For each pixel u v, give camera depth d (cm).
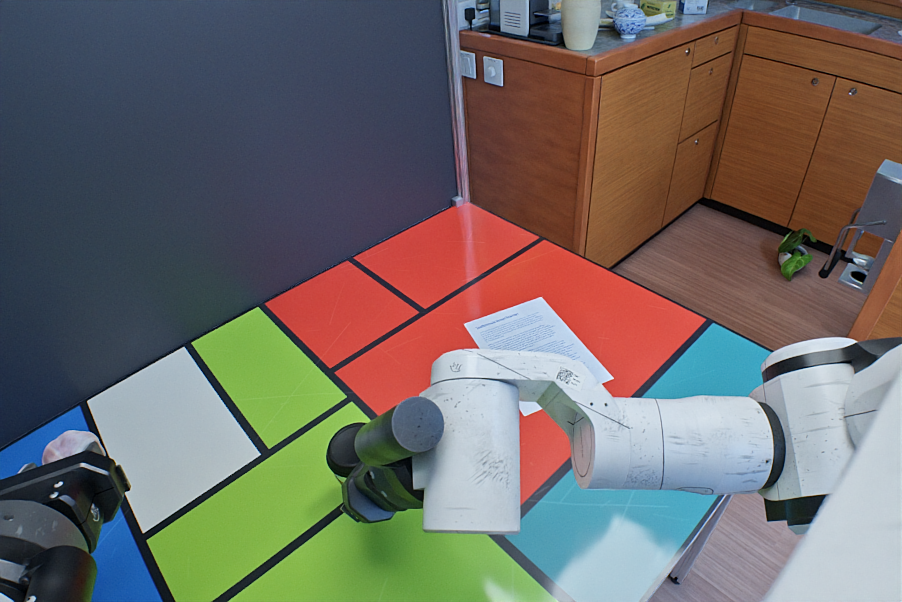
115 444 69.3
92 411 73.9
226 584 54.6
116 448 68.7
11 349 64.9
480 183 211.0
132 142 65.8
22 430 70.2
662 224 232.6
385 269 98.1
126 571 55.4
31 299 64.5
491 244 103.0
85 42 56.5
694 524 58.1
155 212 72.2
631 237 215.0
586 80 150.8
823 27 180.0
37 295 64.9
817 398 33.8
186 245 77.7
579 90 154.8
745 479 34.7
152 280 76.2
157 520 60.5
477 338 82.8
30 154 57.5
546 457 65.9
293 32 74.6
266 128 78.6
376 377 77.4
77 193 63.5
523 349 80.4
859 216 119.8
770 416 36.1
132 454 68.0
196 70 67.6
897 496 6.6
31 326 65.8
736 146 229.6
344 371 78.6
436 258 100.1
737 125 224.4
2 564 23.8
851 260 217.9
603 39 168.0
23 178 58.0
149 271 75.3
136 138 66.0
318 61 79.5
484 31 179.6
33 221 60.9
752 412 35.8
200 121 71.1
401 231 108.1
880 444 7.9
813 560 6.7
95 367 75.1
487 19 185.4
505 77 173.4
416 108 97.0
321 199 91.4
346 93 85.5
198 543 58.3
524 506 61.0
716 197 249.4
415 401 32.1
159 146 68.6
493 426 33.8
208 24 65.8
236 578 55.1
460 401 34.3
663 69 173.7
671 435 34.5
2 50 50.2
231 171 77.7
